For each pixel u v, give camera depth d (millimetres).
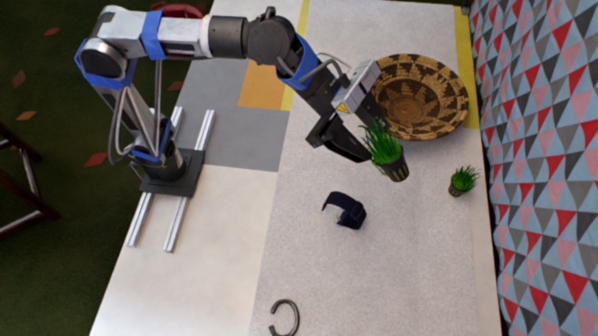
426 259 844
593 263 537
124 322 800
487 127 969
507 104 874
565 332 595
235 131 1029
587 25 622
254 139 1015
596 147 559
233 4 1280
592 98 585
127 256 869
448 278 823
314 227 888
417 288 815
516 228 772
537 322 675
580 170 590
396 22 1208
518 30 877
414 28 1197
